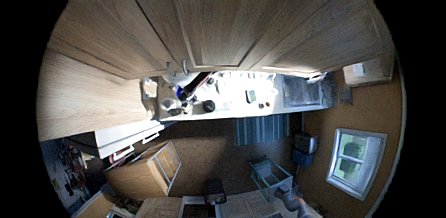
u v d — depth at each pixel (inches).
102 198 34.60
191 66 20.91
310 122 78.63
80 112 7.81
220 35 11.48
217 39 12.33
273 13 7.47
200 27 9.70
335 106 51.75
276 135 86.15
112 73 15.80
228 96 45.10
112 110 16.50
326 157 56.58
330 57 13.06
